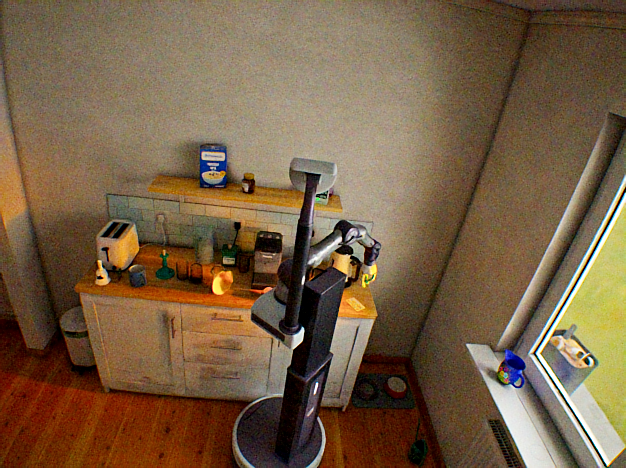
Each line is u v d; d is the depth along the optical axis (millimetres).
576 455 1306
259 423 2020
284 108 1908
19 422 1973
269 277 2058
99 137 1939
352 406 2478
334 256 2088
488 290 1929
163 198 2132
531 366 1635
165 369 2159
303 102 1897
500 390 1600
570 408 1394
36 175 2024
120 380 2197
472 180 2144
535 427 1440
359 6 1683
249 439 1928
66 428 2015
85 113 1871
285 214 2202
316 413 1850
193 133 1954
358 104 1911
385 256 2387
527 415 1490
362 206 2203
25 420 1994
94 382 2324
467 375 2029
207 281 2024
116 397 2262
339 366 2192
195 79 1819
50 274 2367
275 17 1695
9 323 2560
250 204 2171
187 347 2062
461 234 2279
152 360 2119
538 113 1640
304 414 1691
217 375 2185
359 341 2084
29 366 2322
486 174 2058
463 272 2208
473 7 1682
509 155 1852
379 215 2237
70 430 2010
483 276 1991
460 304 2202
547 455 1325
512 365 1662
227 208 2169
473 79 1862
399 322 2677
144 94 1842
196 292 1932
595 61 1295
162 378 2198
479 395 1886
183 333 2009
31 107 1834
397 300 2573
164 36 1712
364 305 2035
